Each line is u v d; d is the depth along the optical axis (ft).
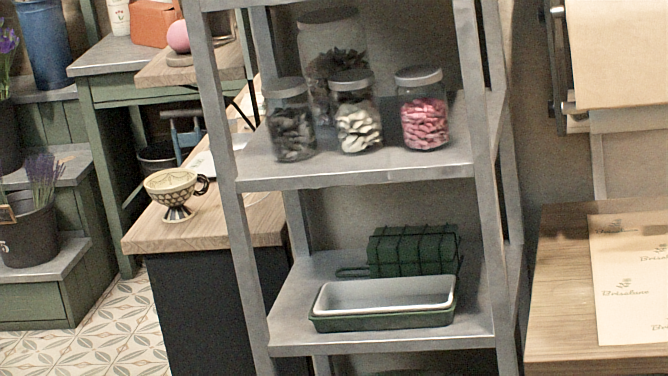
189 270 9.264
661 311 6.741
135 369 13.362
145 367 13.371
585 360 6.430
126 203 15.644
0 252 14.503
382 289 7.915
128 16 15.505
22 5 15.137
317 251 8.792
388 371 8.528
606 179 8.310
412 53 8.230
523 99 8.210
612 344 6.497
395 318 7.529
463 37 6.702
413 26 8.162
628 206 8.056
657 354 6.351
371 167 7.128
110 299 15.071
